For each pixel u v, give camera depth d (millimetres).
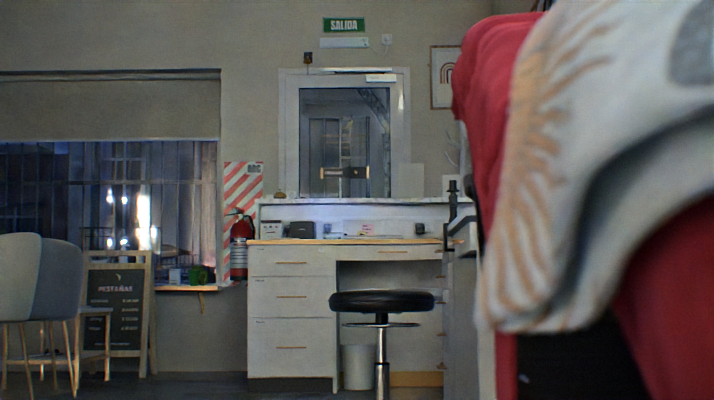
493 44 1535
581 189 491
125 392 5577
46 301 5244
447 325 4177
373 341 5965
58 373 7004
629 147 499
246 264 7111
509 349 1171
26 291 4777
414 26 7406
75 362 5796
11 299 4690
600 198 527
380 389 3348
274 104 7371
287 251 5543
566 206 491
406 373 5933
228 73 7397
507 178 657
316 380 5535
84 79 7501
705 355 437
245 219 7296
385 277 5998
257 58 7404
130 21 7445
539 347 1164
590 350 1161
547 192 575
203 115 7494
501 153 1252
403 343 5961
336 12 7425
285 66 7395
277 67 7395
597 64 503
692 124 434
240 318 7235
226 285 7256
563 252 526
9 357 7237
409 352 5956
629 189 481
